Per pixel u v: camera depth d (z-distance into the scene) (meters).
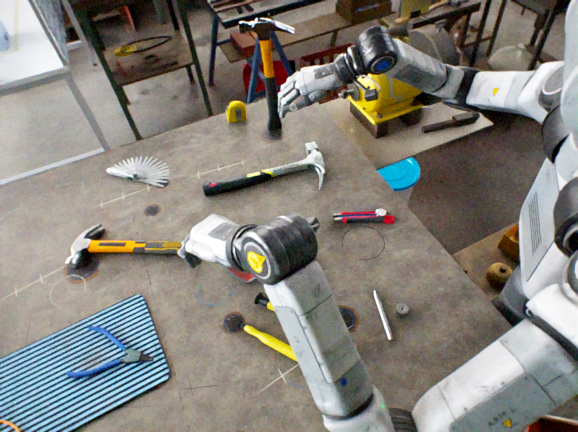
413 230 1.001
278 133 1.271
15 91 2.028
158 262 1.001
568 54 0.474
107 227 1.085
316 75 0.884
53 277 0.998
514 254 1.670
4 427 0.783
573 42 0.472
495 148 2.508
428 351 0.814
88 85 3.328
